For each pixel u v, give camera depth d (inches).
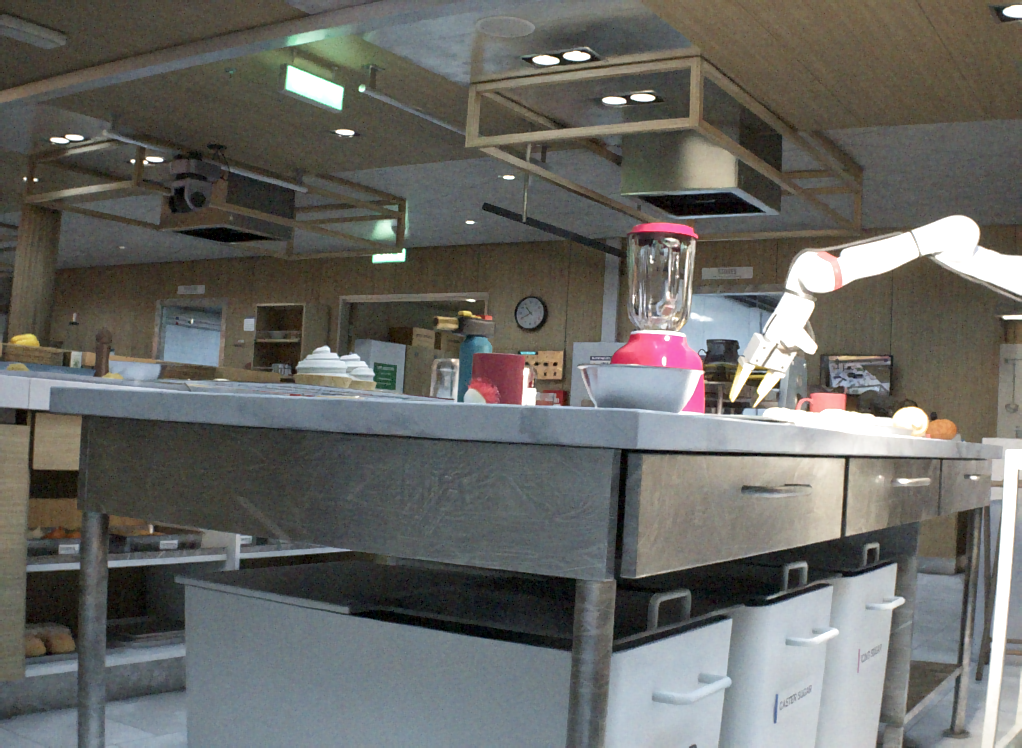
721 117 213.37
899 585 97.62
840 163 258.06
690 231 86.69
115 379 117.91
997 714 84.25
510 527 47.04
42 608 127.37
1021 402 305.18
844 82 186.74
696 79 178.92
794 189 218.60
